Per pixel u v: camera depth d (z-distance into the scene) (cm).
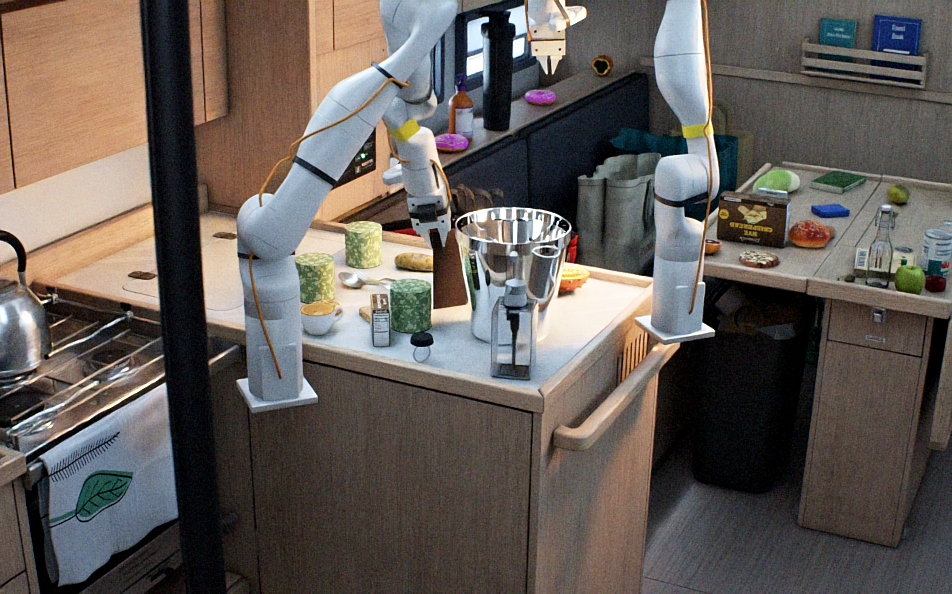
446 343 241.5
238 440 250.9
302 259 259.0
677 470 383.3
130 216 288.5
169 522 242.5
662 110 493.2
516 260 231.0
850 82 456.8
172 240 106.5
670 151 447.8
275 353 212.2
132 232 289.9
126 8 263.7
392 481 236.9
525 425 220.1
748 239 353.8
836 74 453.5
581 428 224.5
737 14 468.3
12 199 267.8
